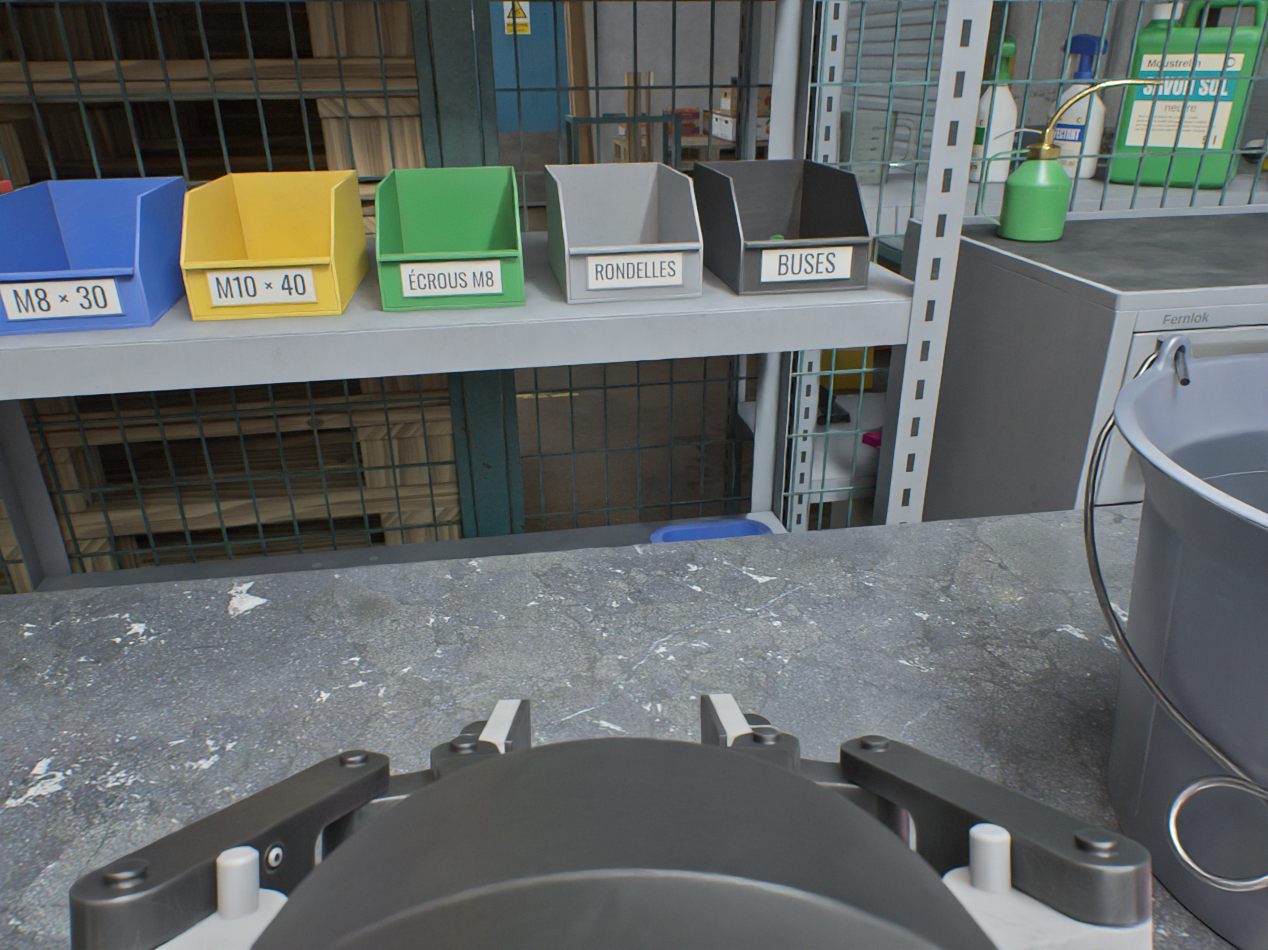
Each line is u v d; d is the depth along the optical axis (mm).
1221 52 1400
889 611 707
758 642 671
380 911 54
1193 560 408
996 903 117
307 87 1115
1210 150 1451
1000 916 114
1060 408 959
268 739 580
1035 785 537
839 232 914
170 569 1273
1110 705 602
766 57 7881
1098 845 114
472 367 789
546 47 7462
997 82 1246
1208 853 435
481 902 51
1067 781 540
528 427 3222
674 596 730
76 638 685
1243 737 400
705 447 3041
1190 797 437
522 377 3729
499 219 979
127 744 577
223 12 1977
